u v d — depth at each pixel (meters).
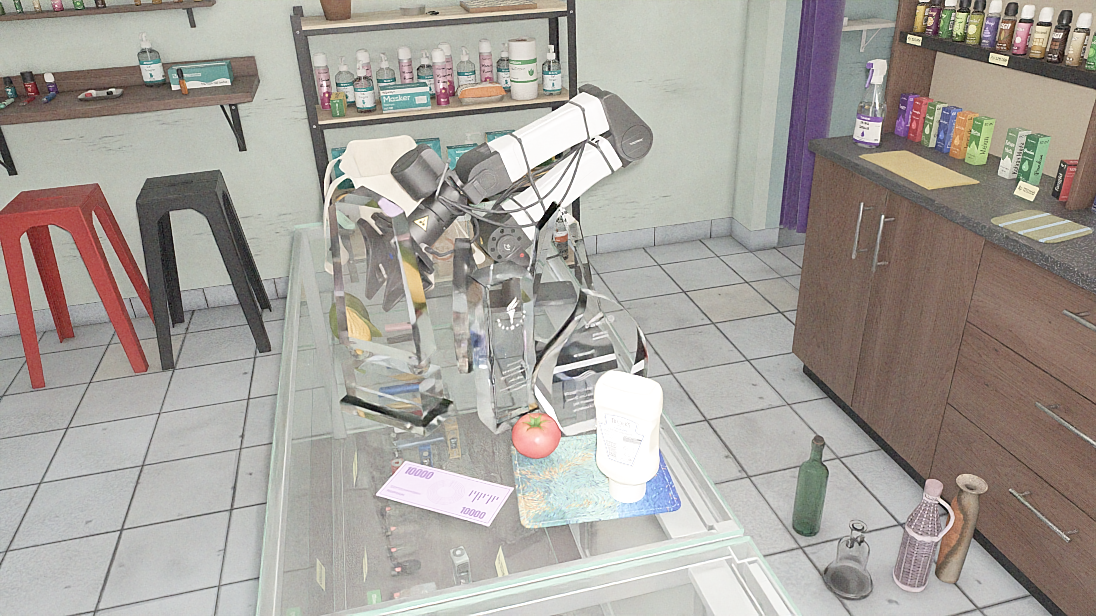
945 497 2.075
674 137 3.662
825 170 2.396
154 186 2.909
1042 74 1.852
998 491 1.882
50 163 3.060
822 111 3.473
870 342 2.301
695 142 3.700
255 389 2.867
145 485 2.407
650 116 3.587
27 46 2.868
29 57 2.885
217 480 2.416
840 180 2.327
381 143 1.471
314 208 3.395
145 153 3.129
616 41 3.395
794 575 1.993
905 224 2.071
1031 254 1.652
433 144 3.302
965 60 2.265
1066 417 1.656
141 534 2.216
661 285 3.497
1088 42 1.878
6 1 2.791
